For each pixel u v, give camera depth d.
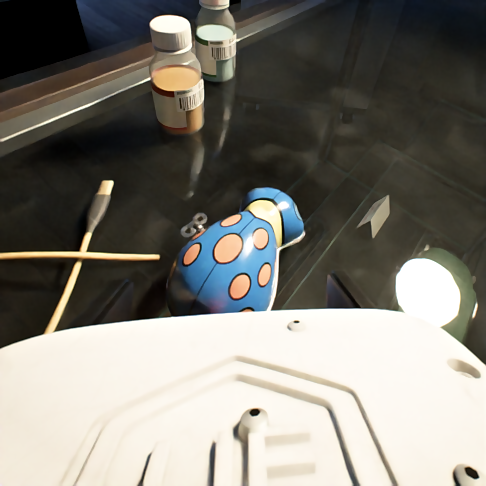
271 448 0.051
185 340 0.074
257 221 0.220
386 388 0.062
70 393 0.061
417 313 0.379
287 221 0.239
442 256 0.460
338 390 0.062
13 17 1.725
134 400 0.059
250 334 0.076
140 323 0.081
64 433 0.053
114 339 0.075
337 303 0.139
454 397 0.062
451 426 0.056
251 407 0.055
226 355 0.069
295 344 0.073
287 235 0.242
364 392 0.061
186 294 0.193
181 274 0.198
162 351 0.070
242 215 0.223
